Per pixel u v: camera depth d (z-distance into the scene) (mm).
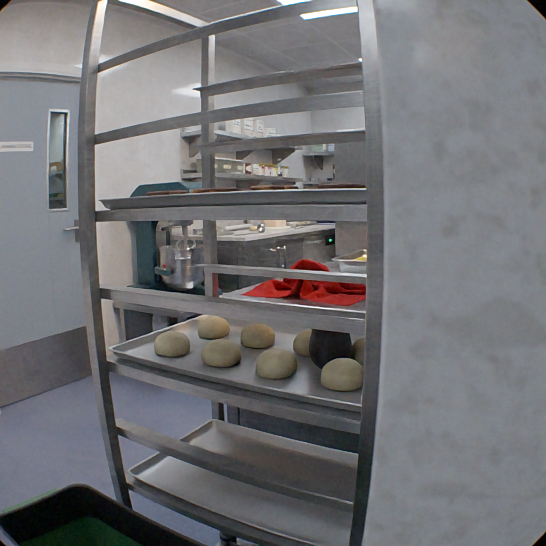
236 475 714
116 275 3127
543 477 83
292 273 997
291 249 3904
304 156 5528
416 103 90
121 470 865
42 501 689
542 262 81
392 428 103
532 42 72
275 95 4841
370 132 504
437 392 97
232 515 782
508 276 86
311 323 606
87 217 776
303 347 846
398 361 101
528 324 84
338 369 687
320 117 5571
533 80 75
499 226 85
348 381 678
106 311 3062
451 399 95
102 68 746
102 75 2814
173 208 698
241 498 840
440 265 93
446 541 98
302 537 711
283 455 1008
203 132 1065
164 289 3229
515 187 82
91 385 2861
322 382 703
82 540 760
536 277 82
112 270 3092
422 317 97
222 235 3440
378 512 108
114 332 3135
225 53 3998
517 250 84
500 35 76
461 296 92
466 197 88
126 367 810
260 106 597
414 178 93
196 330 1042
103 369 827
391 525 106
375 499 108
